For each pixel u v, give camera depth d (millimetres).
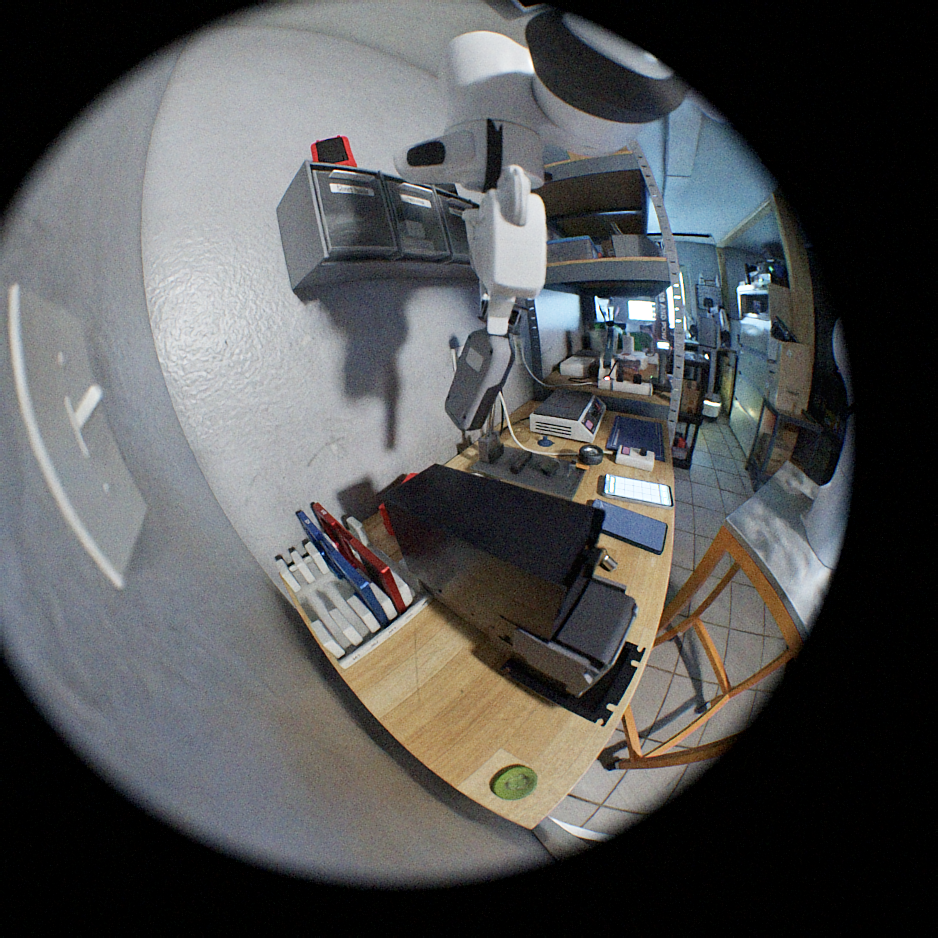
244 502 370
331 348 426
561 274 690
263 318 341
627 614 116
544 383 981
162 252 206
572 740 90
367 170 252
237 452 354
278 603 329
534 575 123
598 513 148
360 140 328
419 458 613
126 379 123
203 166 181
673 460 1320
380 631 284
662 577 208
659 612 168
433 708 178
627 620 113
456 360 632
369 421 505
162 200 167
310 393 418
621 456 455
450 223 456
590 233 1106
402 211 321
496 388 258
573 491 424
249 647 124
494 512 187
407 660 244
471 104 79
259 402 365
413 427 583
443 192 351
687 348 1969
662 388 637
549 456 581
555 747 91
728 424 1333
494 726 140
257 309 331
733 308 1265
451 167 131
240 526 369
